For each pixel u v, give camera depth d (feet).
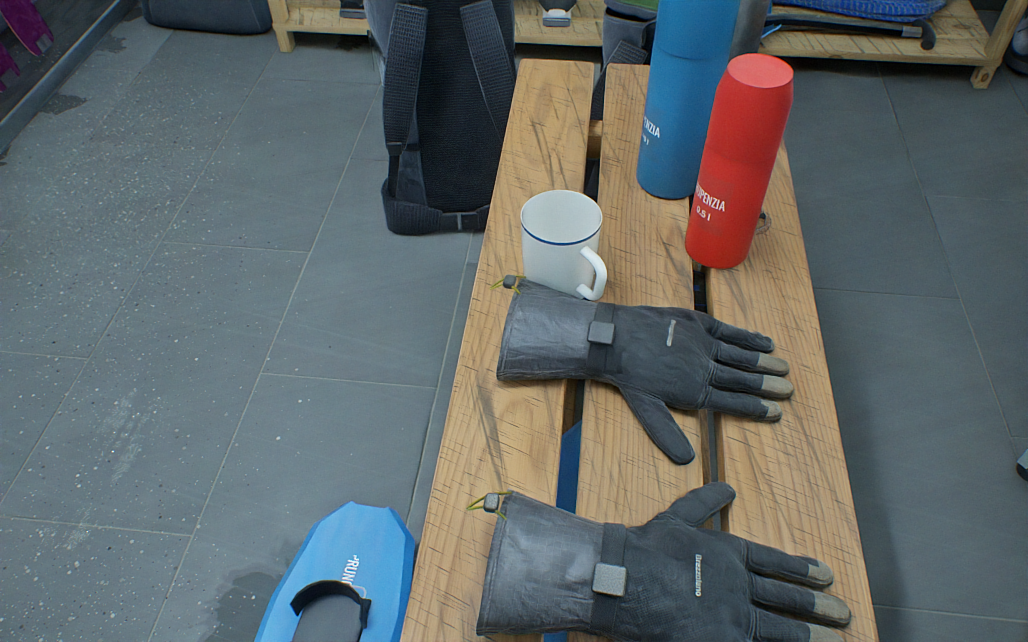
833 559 2.111
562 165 3.260
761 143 2.430
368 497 3.898
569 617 1.898
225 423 4.202
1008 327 4.601
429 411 4.238
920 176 5.545
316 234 5.190
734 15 2.582
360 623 3.384
